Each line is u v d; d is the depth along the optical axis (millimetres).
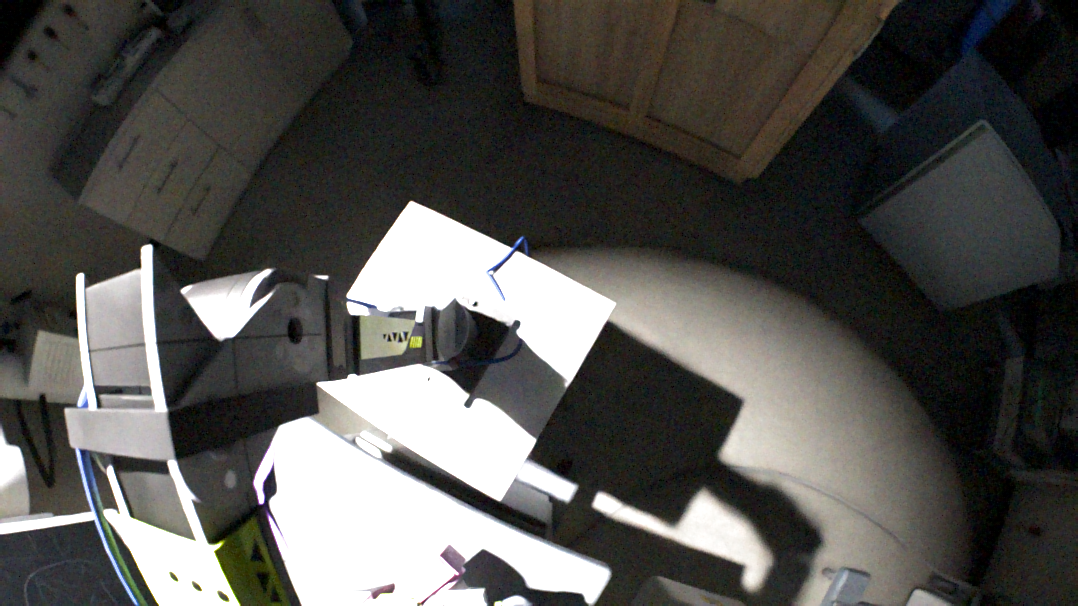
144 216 971
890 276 1428
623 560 1301
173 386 85
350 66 1601
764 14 688
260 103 1246
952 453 1315
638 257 1437
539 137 1508
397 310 439
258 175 1520
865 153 1517
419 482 486
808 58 748
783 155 1502
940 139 829
